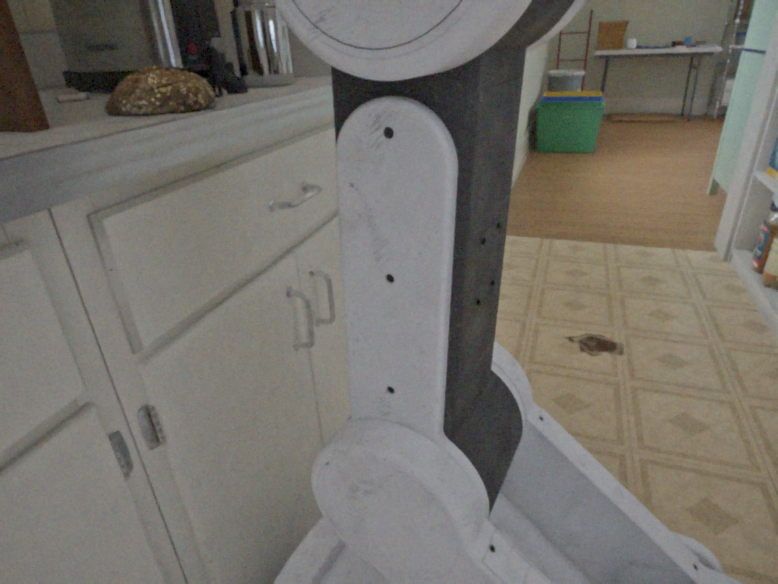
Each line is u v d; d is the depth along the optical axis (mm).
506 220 407
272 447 759
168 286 516
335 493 436
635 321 1829
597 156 4171
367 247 348
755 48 2591
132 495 518
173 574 594
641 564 518
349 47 256
